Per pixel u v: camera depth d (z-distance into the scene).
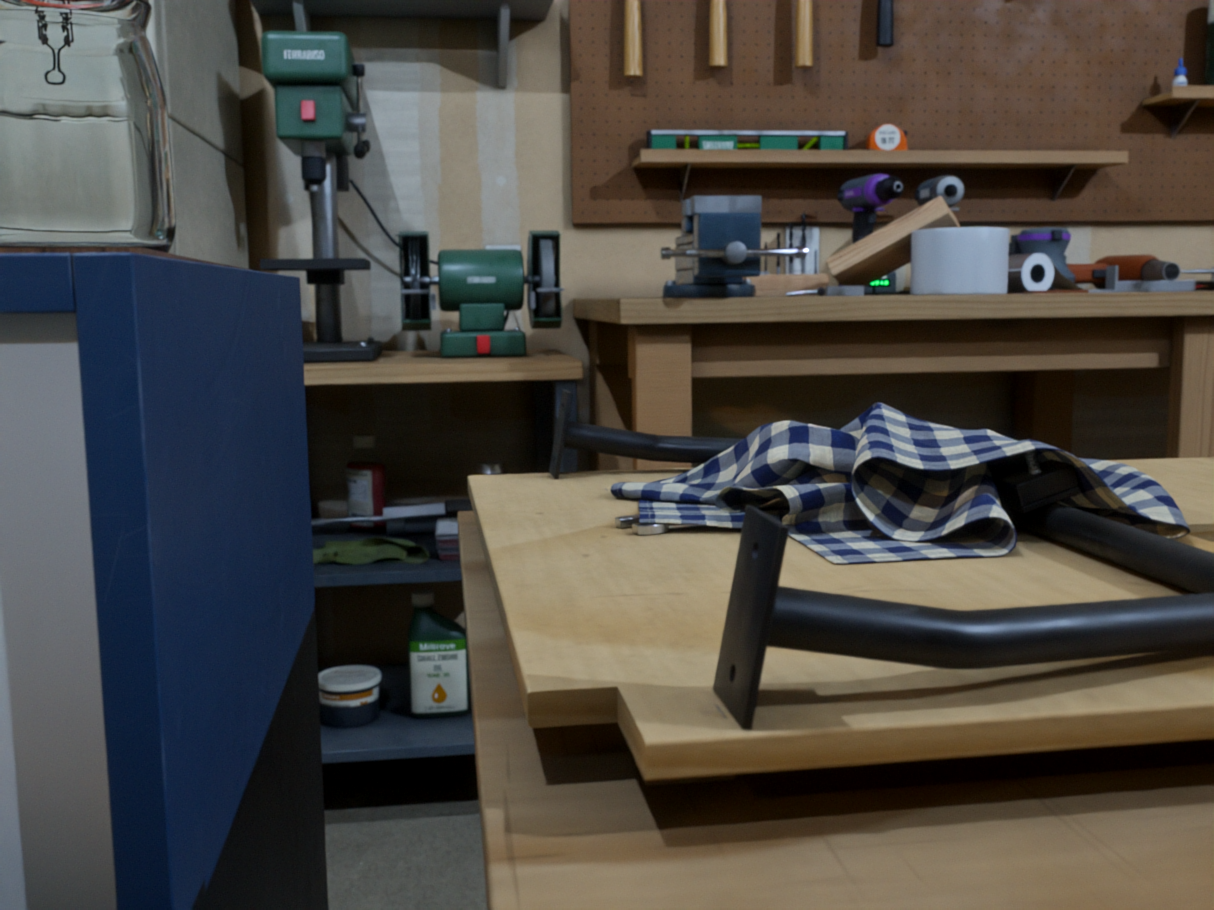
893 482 0.634
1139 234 2.574
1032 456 0.599
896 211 2.472
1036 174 2.503
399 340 2.390
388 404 2.403
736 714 0.351
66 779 0.391
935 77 2.448
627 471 0.853
